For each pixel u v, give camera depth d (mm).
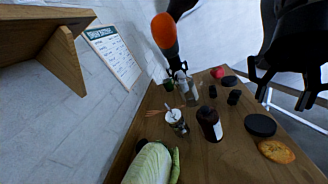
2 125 231
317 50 153
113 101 521
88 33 478
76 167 330
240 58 1371
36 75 302
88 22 287
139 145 506
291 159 265
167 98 758
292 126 938
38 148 268
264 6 478
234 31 1199
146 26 1228
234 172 299
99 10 594
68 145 323
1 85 245
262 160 291
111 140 457
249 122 353
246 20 1116
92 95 432
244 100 457
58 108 324
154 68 1130
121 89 591
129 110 607
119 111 539
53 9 192
